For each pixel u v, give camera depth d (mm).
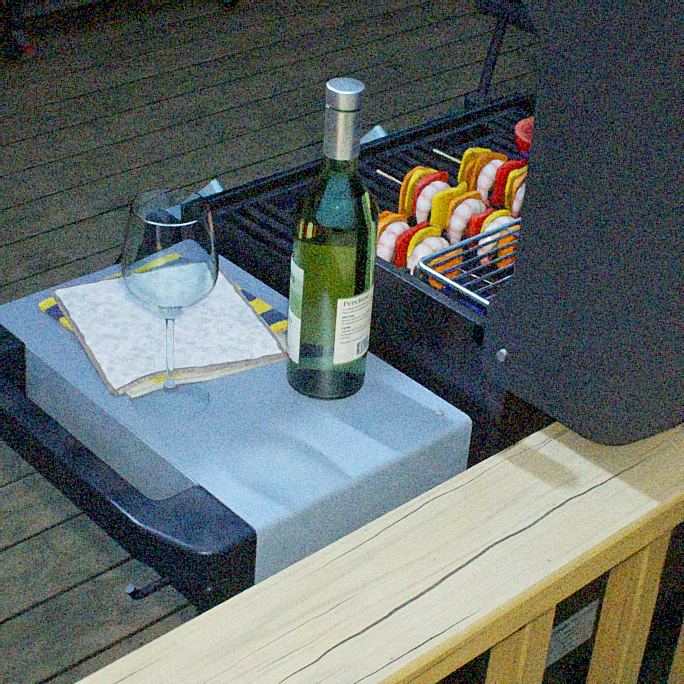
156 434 1333
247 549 1228
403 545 1173
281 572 1138
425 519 1202
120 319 1468
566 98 1163
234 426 1350
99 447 1393
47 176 3615
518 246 1256
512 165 1680
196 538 1215
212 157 3759
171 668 1047
